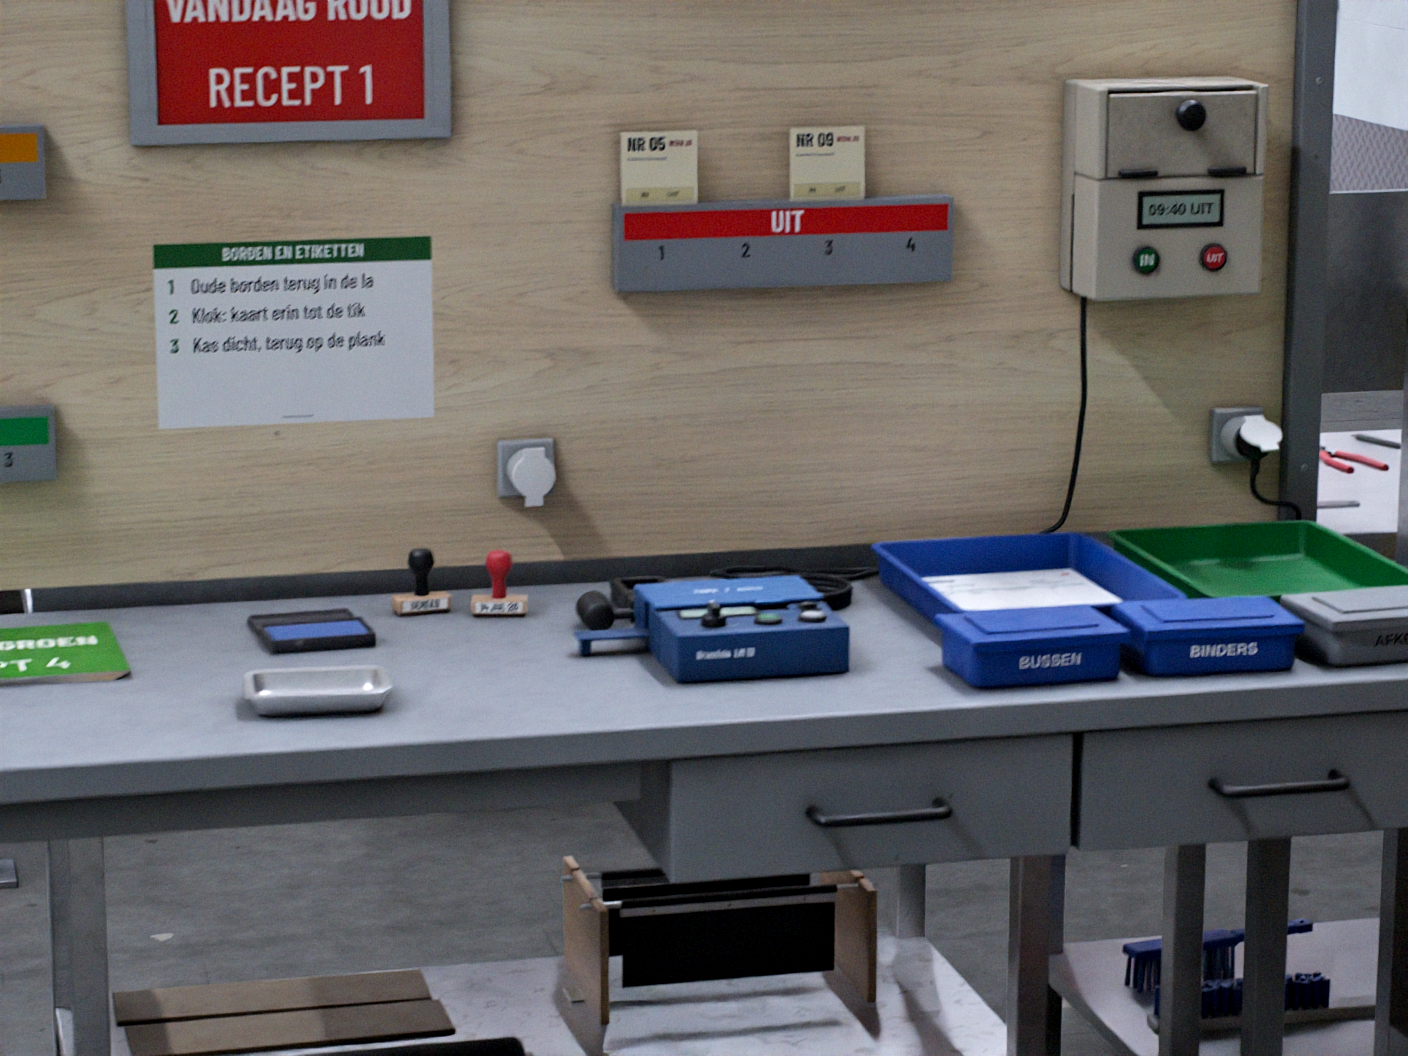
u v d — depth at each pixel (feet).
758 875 11.187
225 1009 14.561
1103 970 15.505
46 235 12.077
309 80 12.139
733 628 11.483
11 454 12.094
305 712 11.052
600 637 11.766
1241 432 13.016
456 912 18.303
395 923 18.129
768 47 12.546
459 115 12.331
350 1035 14.266
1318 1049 14.558
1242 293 12.776
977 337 12.967
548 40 12.351
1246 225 12.721
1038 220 12.928
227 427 12.368
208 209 12.191
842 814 11.212
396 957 17.615
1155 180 12.603
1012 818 11.358
